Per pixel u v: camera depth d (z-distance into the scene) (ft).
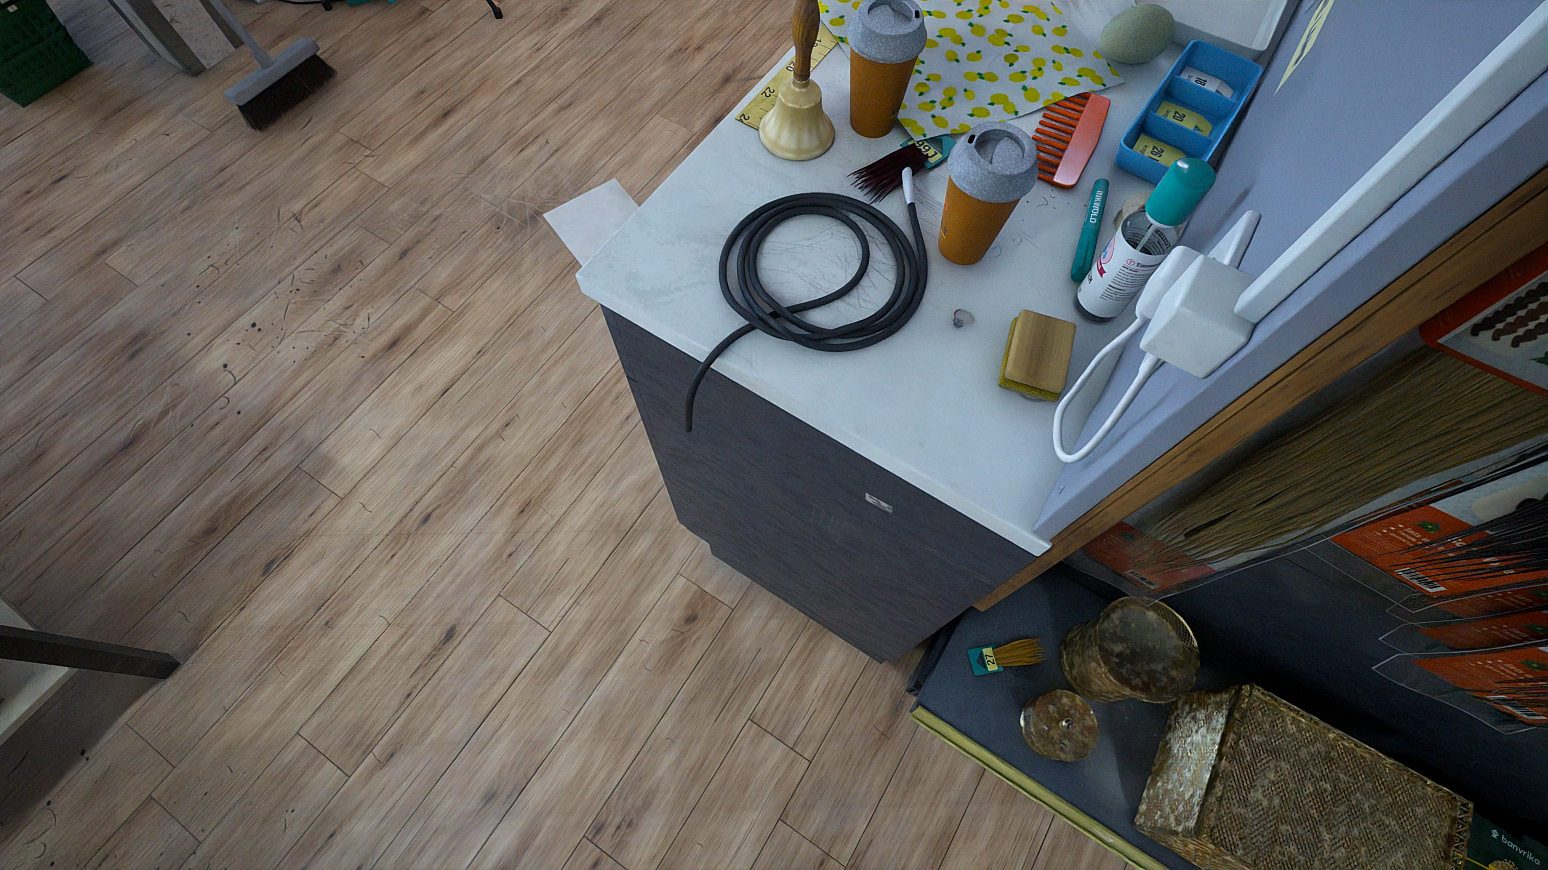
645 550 4.680
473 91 6.477
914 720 3.946
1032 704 3.778
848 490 2.342
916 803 4.074
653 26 6.902
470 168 6.078
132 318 5.375
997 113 2.532
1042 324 2.044
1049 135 2.482
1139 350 1.850
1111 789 3.710
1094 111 2.521
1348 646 3.161
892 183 2.346
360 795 4.042
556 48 6.743
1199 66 2.628
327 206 5.872
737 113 2.514
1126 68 2.650
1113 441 1.535
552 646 4.409
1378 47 1.285
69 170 5.990
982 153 1.943
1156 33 2.499
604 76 6.592
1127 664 3.510
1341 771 3.188
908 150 2.404
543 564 4.627
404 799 4.037
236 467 4.877
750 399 2.198
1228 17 2.767
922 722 3.942
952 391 2.049
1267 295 1.005
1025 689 3.914
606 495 4.838
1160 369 1.495
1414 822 3.105
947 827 4.026
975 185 1.907
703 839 3.979
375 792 4.049
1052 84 2.581
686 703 4.283
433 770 4.103
